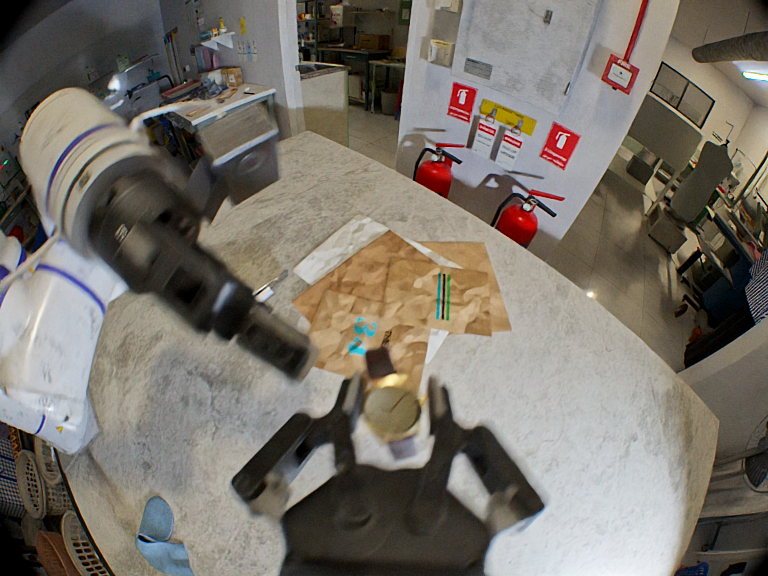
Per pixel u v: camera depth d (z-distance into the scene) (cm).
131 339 42.2
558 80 49.7
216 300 8.9
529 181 86.1
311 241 62.3
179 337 44.8
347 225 65.9
